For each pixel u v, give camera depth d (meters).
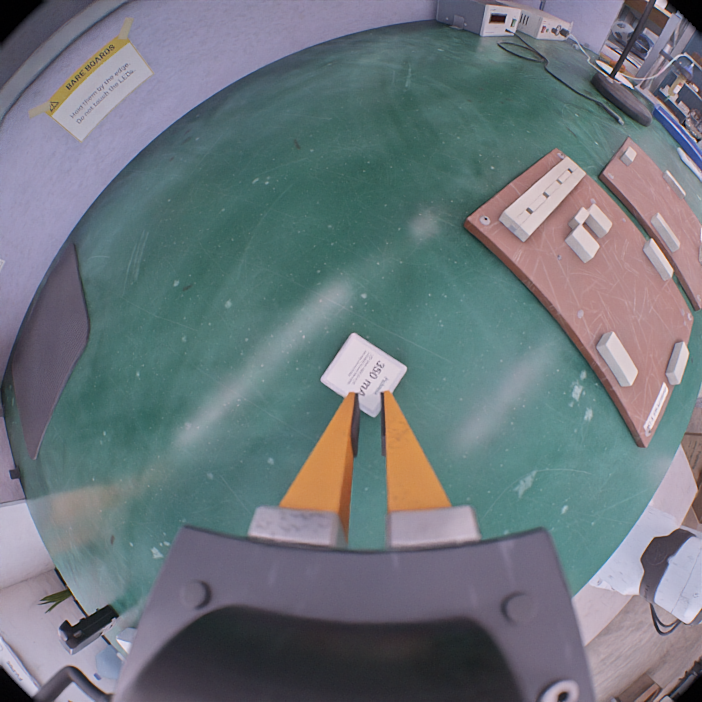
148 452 0.165
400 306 0.166
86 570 0.151
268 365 0.167
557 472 0.140
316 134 0.197
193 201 0.197
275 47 0.220
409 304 0.165
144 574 0.149
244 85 0.232
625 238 0.149
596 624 0.205
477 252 0.167
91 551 0.155
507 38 0.236
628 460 0.133
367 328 0.165
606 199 0.156
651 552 0.150
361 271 0.171
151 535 0.155
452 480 0.147
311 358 0.165
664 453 0.127
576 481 0.137
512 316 0.159
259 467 0.158
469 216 0.162
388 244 0.173
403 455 0.089
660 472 0.124
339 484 0.079
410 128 0.191
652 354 0.133
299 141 0.197
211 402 0.167
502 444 0.148
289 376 0.165
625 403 0.132
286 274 0.176
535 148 0.180
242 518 0.153
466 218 0.172
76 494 0.166
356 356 0.151
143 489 0.161
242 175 0.196
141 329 0.182
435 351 0.160
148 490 0.161
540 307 0.158
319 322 0.168
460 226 0.171
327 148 0.193
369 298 0.168
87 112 0.125
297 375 0.165
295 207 0.184
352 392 0.134
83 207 0.220
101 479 0.166
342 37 0.246
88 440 0.173
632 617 0.535
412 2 0.207
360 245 0.174
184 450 0.163
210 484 0.158
